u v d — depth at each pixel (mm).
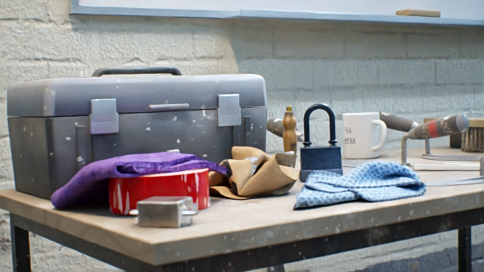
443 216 1025
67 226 950
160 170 936
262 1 1741
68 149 1086
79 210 987
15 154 1209
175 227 825
